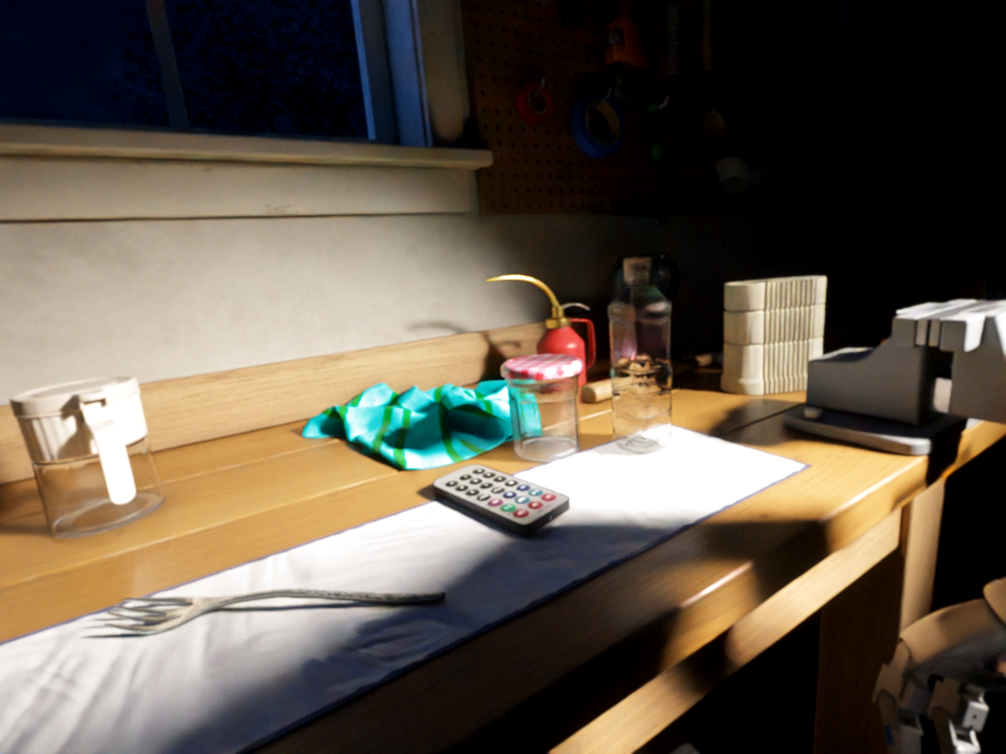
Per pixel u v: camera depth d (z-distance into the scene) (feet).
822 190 4.577
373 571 1.090
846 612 2.056
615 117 2.939
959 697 1.404
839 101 4.518
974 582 4.832
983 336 1.353
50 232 1.871
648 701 1.160
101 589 1.113
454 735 0.692
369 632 0.903
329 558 1.156
